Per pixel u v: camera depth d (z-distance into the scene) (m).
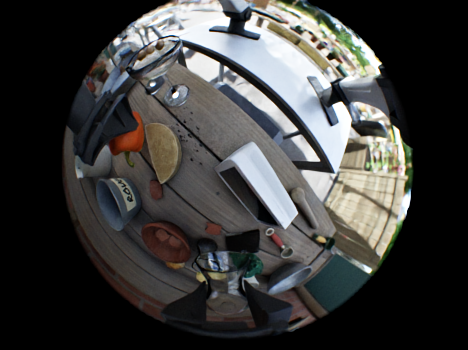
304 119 0.249
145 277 0.107
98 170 0.125
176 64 0.205
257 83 0.248
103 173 0.150
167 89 0.209
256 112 0.806
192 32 0.173
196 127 0.229
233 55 0.208
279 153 0.265
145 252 0.199
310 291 0.364
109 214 0.123
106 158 0.157
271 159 0.262
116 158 0.187
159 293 0.084
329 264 0.514
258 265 0.168
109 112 0.055
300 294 0.348
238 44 0.208
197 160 0.233
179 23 0.379
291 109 0.247
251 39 0.213
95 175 0.116
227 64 0.237
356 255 0.297
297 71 0.245
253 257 0.198
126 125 0.105
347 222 0.716
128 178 0.199
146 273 0.125
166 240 0.216
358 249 0.333
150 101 0.202
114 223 0.121
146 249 0.206
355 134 1.615
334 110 0.266
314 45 0.416
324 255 0.424
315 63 1.345
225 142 0.242
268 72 0.227
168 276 0.179
